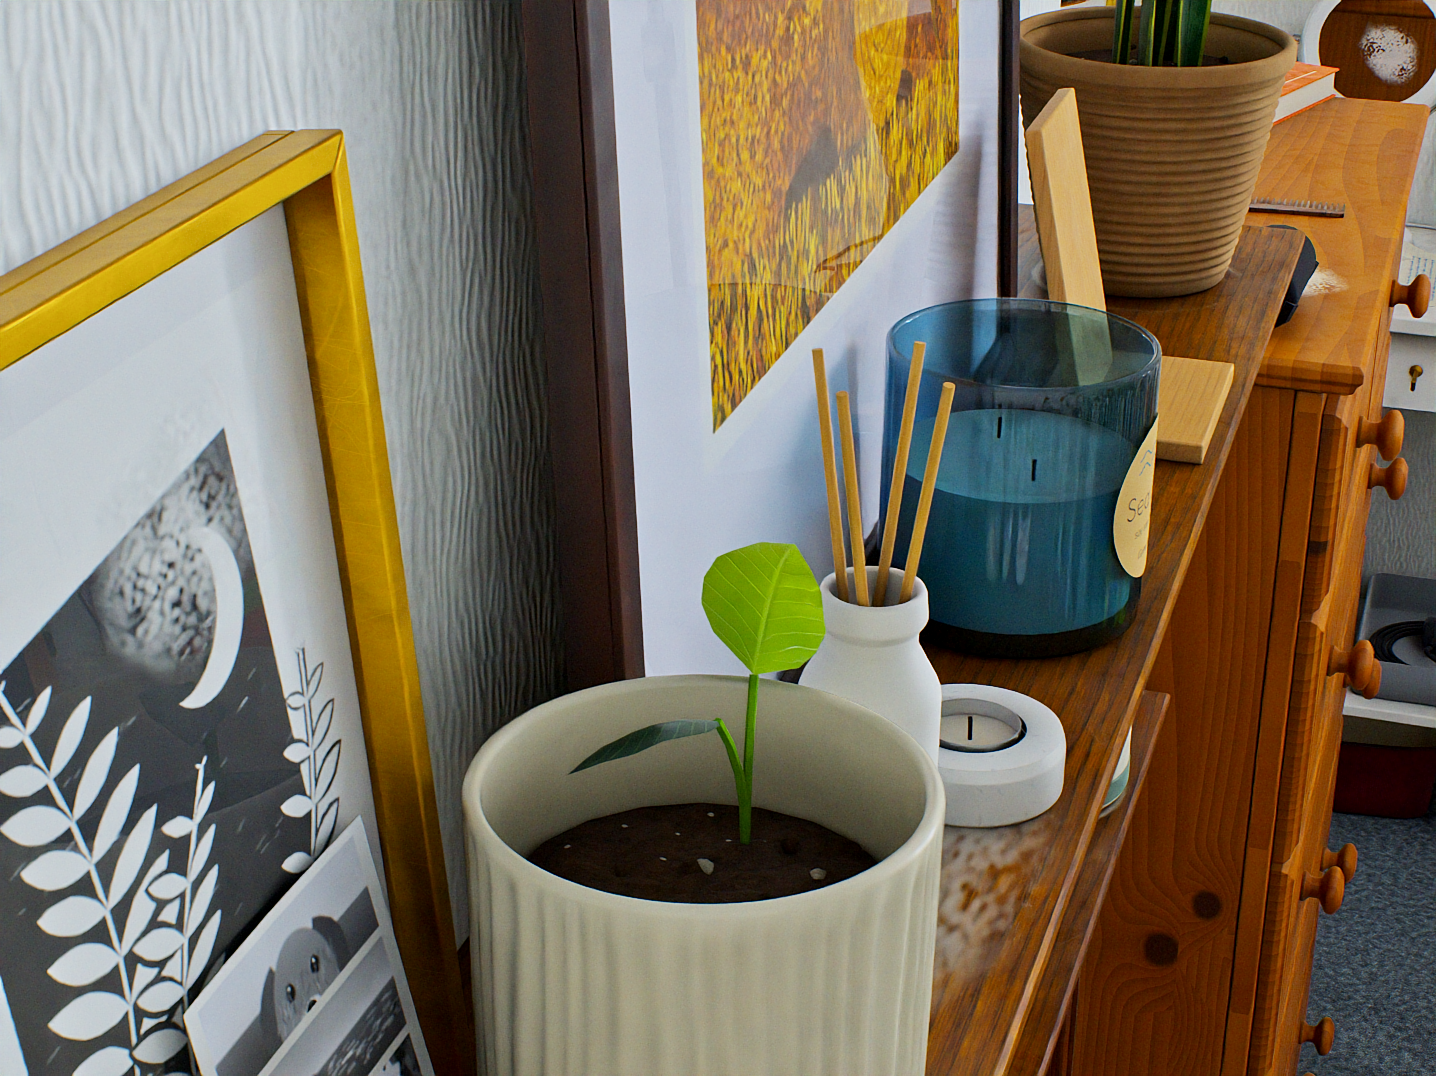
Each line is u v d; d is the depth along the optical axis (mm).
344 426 671
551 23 734
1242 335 1442
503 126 806
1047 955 875
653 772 782
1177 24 1505
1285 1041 2365
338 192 646
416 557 785
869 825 762
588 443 784
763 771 781
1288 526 1909
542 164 752
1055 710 1028
